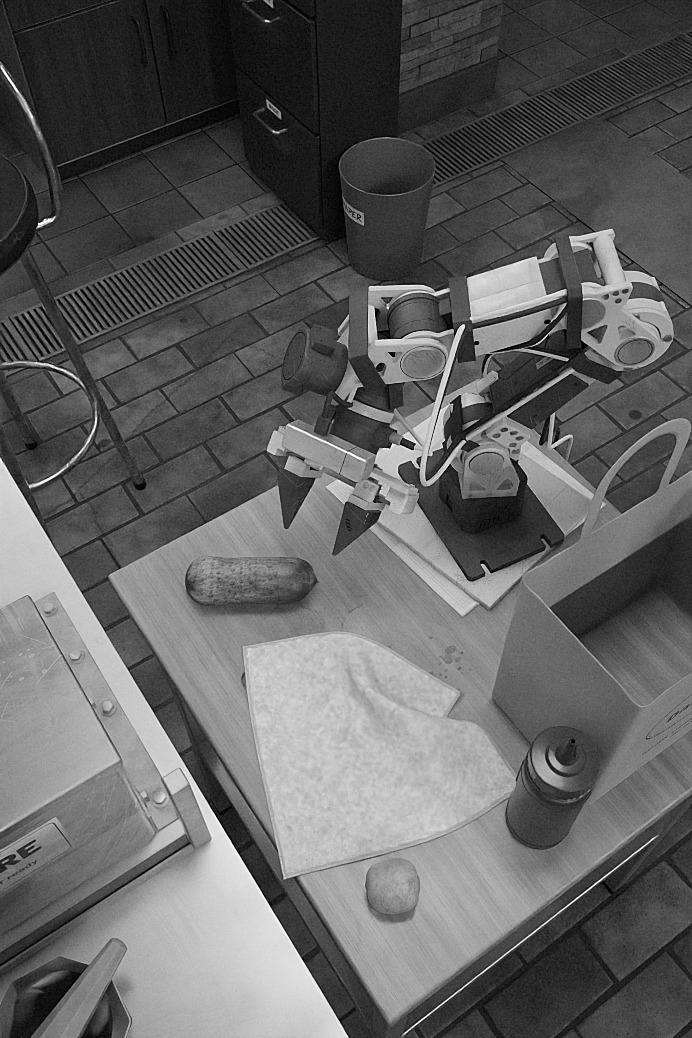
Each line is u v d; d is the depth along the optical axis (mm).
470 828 933
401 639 1054
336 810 942
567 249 863
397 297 918
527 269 880
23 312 2469
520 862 914
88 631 962
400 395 944
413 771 958
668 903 1614
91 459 2187
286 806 945
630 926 1594
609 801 947
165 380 2327
